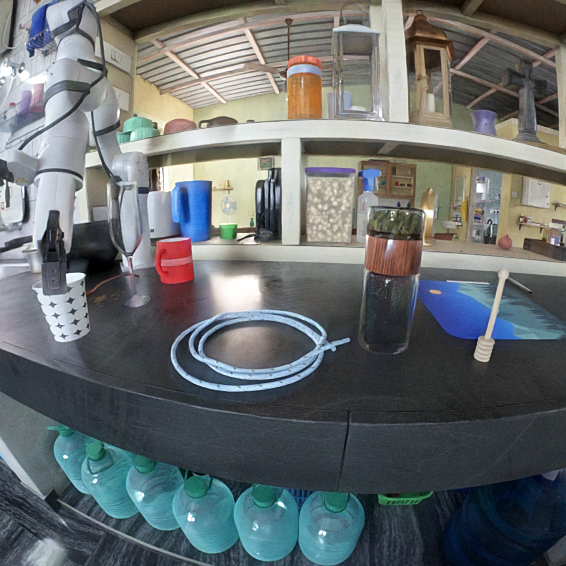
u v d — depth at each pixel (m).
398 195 5.064
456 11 0.635
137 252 0.693
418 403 0.211
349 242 0.811
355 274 0.636
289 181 0.706
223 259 0.799
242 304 0.446
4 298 0.447
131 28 0.771
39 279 0.610
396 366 0.269
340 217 0.767
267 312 0.408
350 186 0.735
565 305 0.412
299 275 0.625
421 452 0.197
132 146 0.724
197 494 0.531
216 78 3.858
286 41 3.135
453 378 0.240
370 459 0.206
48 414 0.275
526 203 2.996
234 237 0.899
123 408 0.231
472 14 0.626
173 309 0.421
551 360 0.243
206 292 0.506
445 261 0.710
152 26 0.790
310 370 0.259
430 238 0.933
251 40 2.941
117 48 0.745
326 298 0.475
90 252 0.619
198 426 0.219
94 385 0.228
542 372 0.225
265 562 0.544
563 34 0.543
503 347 0.287
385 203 5.430
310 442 0.206
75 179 0.290
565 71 0.612
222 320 0.384
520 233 3.249
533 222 3.114
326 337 0.336
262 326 0.367
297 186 0.707
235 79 4.206
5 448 0.486
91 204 0.824
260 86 4.648
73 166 0.283
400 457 0.201
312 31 2.890
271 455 0.218
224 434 0.217
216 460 0.233
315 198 0.757
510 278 0.596
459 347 0.297
